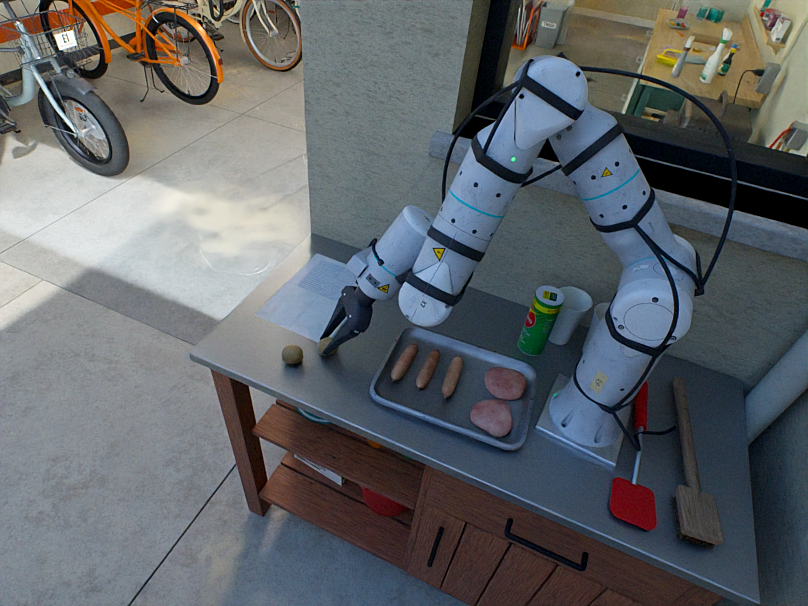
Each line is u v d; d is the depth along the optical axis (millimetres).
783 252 1014
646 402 1156
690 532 930
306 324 1291
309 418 1488
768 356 1208
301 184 3424
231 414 1380
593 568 1072
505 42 1186
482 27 1130
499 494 1019
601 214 862
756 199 1079
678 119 2572
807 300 1091
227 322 1276
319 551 1735
